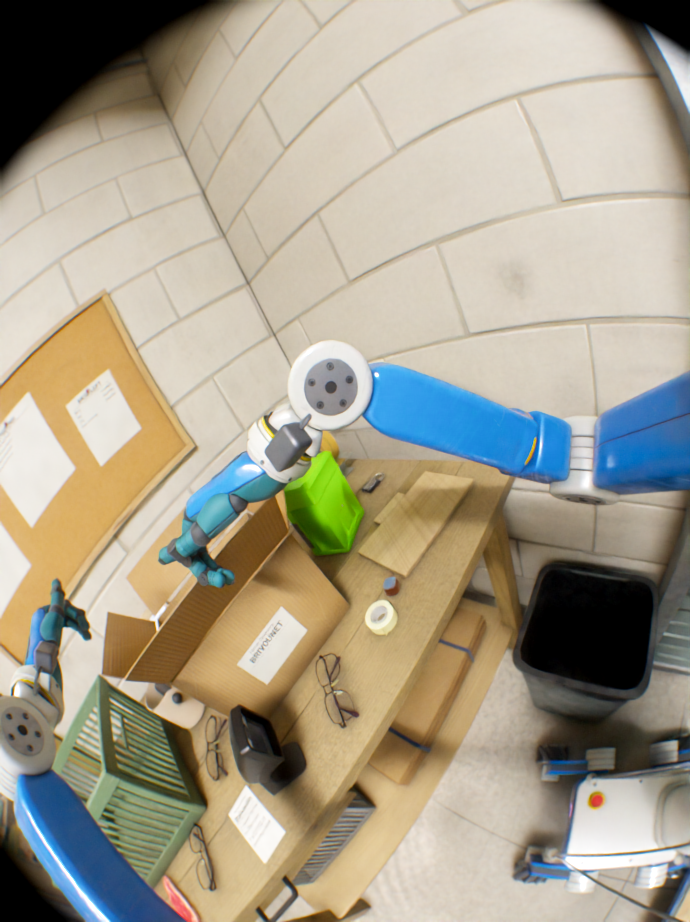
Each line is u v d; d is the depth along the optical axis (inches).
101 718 11.02
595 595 30.40
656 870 9.05
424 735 31.07
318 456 25.95
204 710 19.58
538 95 6.25
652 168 6.27
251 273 27.92
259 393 34.07
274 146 14.50
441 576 21.17
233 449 32.53
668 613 23.85
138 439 23.10
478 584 48.75
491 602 50.30
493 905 17.94
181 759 15.74
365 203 17.17
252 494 9.50
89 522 19.46
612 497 11.63
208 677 14.04
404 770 28.52
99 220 12.01
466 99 8.19
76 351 15.50
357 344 28.80
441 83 7.63
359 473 36.98
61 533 16.84
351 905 18.11
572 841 15.44
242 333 30.63
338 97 9.93
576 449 12.17
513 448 11.60
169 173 15.70
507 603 36.33
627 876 13.38
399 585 21.92
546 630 37.19
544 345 19.14
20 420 11.73
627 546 26.06
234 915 6.26
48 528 15.57
